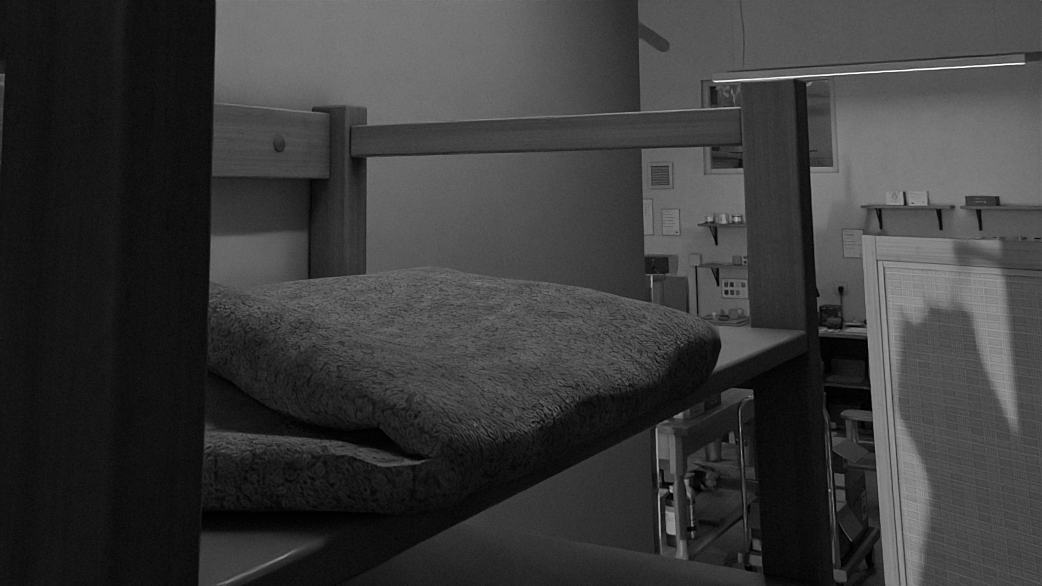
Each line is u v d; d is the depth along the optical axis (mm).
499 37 907
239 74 635
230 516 229
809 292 536
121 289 174
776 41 9155
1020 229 8167
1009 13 8335
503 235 891
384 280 369
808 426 524
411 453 228
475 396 247
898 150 8616
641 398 296
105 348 172
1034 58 8227
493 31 899
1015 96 8263
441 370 259
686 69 9511
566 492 958
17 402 179
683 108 9491
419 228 786
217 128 593
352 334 269
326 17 709
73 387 174
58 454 174
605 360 298
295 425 269
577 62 1035
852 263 8703
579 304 339
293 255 666
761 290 540
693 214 9360
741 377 437
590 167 1045
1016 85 8266
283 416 275
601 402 277
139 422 175
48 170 181
